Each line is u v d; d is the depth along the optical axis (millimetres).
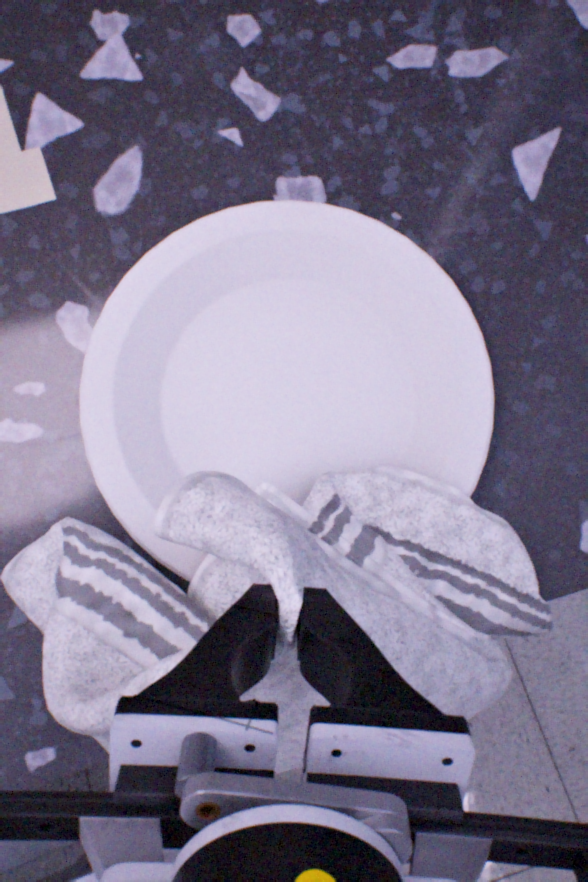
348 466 431
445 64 483
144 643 377
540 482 432
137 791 197
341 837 173
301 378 441
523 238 461
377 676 233
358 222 442
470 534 399
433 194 467
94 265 456
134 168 468
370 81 481
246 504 295
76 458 433
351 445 433
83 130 472
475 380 424
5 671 410
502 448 436
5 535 424
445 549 401
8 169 466
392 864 180
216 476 324
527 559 407
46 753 402
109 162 469
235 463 430
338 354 444
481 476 433
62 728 405
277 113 476
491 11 490
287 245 445
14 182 465
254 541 278
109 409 419
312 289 452
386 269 439
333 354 444
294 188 467
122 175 467
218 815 186
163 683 223
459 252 460
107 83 479
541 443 437
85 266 455
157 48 483
